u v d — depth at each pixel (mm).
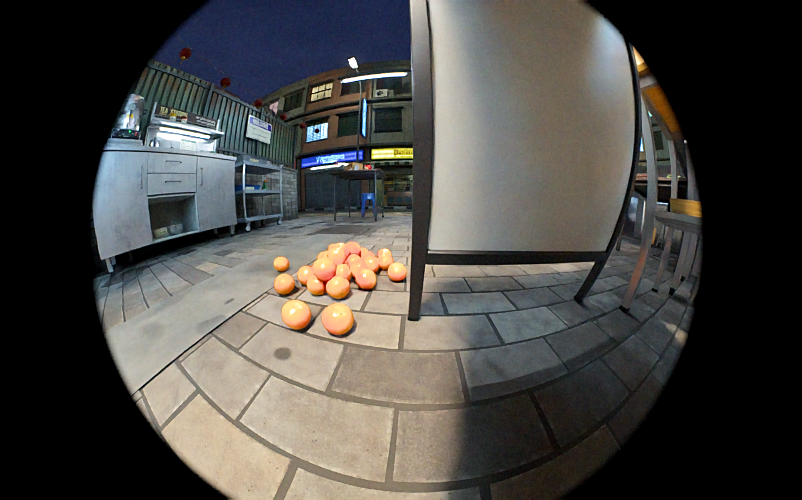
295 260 672
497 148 172
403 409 144
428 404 150
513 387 146
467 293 434
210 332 194
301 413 117
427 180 195
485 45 100
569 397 88
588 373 102
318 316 330
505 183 192
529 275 511
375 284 496
